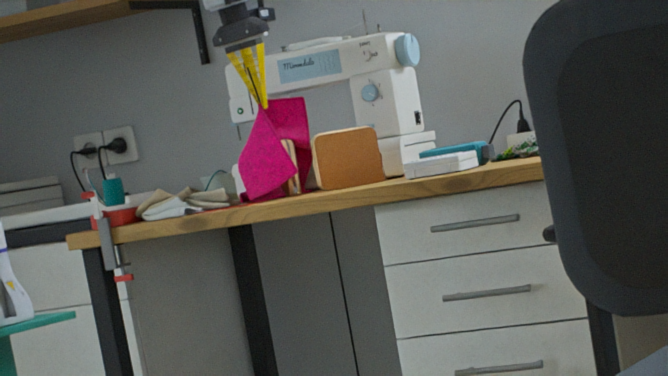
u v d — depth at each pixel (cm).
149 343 344.4
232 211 303.9
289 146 317.0
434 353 297.8
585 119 205.2
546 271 286.4
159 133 384.9
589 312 239.8
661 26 197.9
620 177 205.6
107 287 321.6
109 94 388.3
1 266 259.4
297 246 375.8
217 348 367.0
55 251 344.5
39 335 350.1
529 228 286.2
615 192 206.4
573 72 204.1
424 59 355.3
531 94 208.6
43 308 348.4
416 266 296.1
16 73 397.7
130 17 382.3
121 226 314.4
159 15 379.2
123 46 384.5
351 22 360.5
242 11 315.0
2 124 402.0
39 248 346.0
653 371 223.9
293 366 381.9
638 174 204.5
